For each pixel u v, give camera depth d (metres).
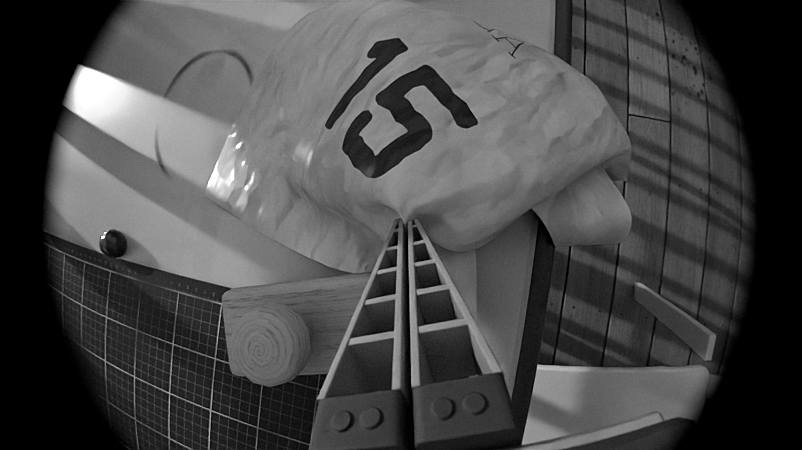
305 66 0.225
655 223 0.852
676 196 0.847
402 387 0.066
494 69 0.180
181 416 0.261
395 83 0.171
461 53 0.181
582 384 0.478
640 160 0.873
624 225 0.213
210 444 0.254
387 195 0.144
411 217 0.141
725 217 0.814
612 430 0.051
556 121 0.177
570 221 0.214
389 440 0.055
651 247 0.849
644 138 0.875
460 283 0.175
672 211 0.846
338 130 0.183
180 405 0.262
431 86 0.169
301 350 0.163
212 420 0.255
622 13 0.912
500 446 0.055
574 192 0.217
